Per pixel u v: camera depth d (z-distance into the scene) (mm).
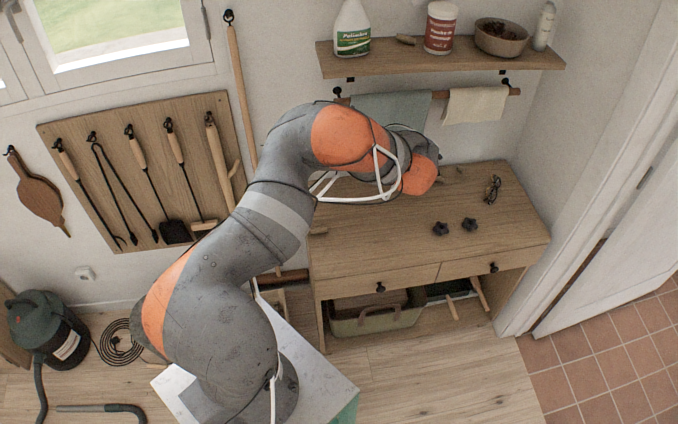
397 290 1803
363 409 1649
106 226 1415
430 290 1875
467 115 1263
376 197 769
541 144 1342
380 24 1065
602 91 988
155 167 1287
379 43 1065
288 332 1054
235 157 1319
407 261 1238
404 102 1184
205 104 1146
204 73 1090
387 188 1433
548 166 1320
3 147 1106
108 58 1002
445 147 1465
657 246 1420
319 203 1389
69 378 1681
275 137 787
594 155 1057
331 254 1257
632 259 1426
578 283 1456
